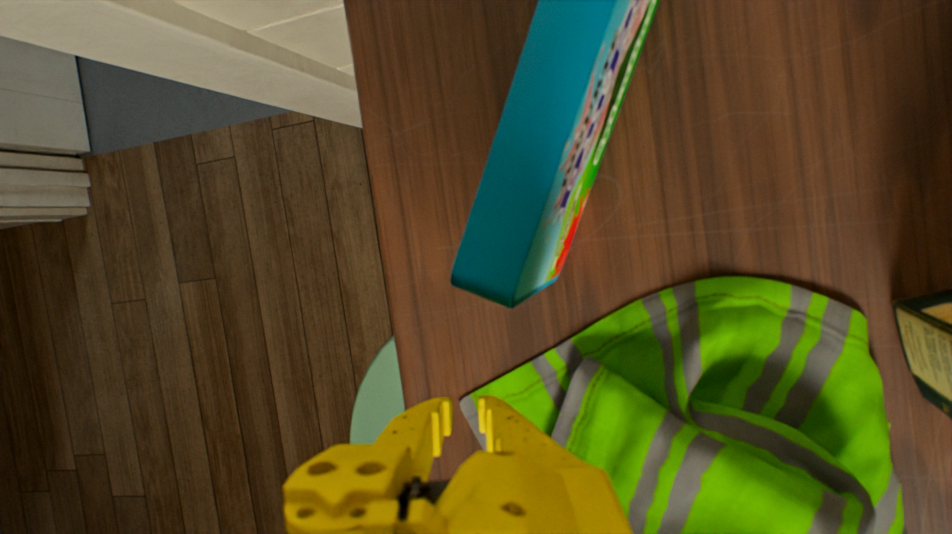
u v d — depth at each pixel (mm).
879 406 200
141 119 1429
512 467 119
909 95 195
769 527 185
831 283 206
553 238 188
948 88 191
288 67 560
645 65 217
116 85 1440
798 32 202
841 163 202
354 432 599
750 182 211
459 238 245
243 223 1373
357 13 249
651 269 224
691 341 206
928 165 195
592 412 220
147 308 1481
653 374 222
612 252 227
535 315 239
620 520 114
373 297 1293
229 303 1407
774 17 204
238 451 1442
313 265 1330
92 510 1603
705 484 191
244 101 1340
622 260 227
